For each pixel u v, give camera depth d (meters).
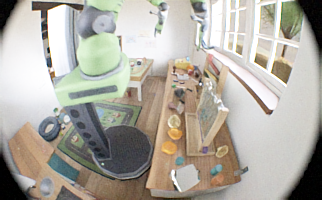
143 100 2.019
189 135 0.474
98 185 0.667
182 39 2.374
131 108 1.802
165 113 0.614
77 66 0.433
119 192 0.658
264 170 0.152
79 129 0.516
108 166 0.701
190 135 0.474
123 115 1.645
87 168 0.804
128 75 0.431
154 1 0.522
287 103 0.138
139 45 2.600
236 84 0.495
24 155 0.264
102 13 0.185
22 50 0.500
